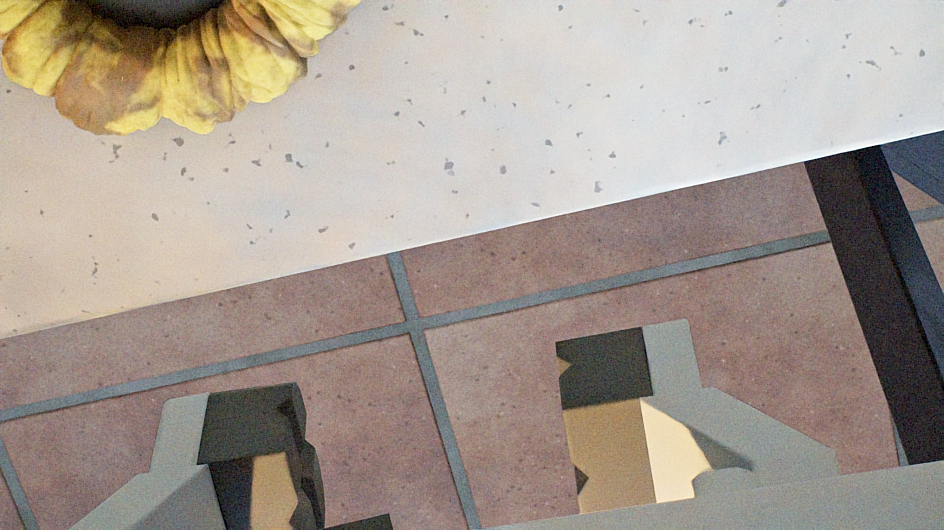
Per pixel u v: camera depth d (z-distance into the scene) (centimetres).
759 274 142.6
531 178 54.9
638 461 22.6
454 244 141.6
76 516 151.8
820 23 52.9
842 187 108.9
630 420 22.3
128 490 22.3
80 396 147.3
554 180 54.9
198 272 56.2
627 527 18.7
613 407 22.2
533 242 141.5
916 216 140.8
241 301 143.6
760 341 145.1
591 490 22.7
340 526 19.5
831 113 54.1
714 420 21.4
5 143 54.4
